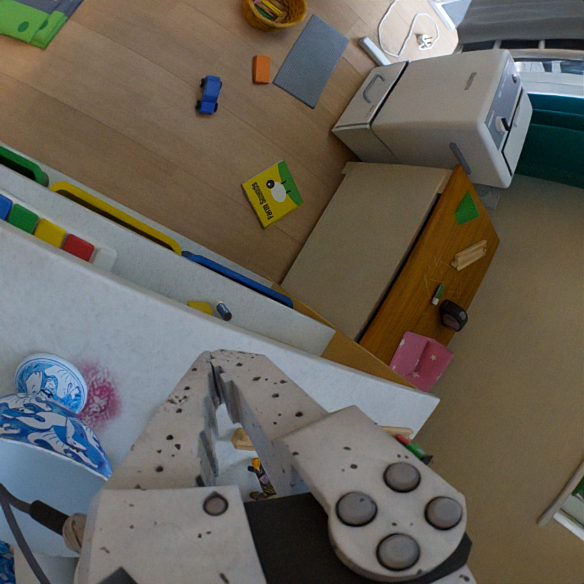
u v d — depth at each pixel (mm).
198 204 754
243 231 841
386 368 512
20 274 128
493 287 773
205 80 621
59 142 523
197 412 74
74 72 470
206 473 62
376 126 685
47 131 496
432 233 588
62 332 152
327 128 843
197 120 670
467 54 515
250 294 507
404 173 711
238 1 568
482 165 552
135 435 199
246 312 515
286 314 556
